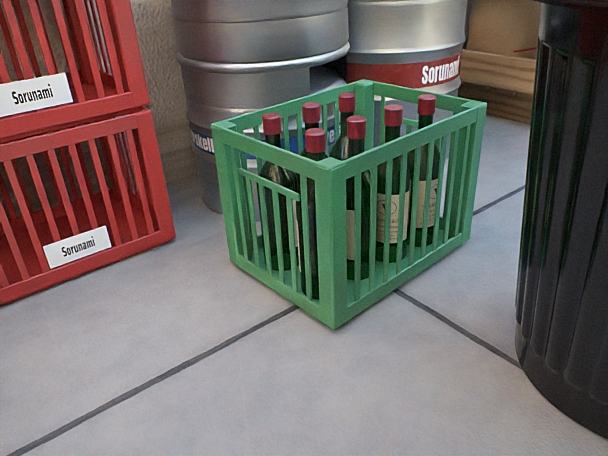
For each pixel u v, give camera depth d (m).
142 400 0.741
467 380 0.741
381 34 1.233
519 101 1.686
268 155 0.791
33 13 0.812
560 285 0.602
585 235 0.549
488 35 1.692
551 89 0.546
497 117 1.768
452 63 1.318
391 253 0.981
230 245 1.003
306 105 0.912
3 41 1.068
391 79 1.280
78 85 0.893
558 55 0.526
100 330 0.883
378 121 1.341
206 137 1.150
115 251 1.050
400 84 1.284
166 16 1.255
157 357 0.817
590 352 0.600
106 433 0.694
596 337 0.586
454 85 1.365
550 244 0.602
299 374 0.769
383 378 0.753
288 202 0.798
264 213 0.865
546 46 0.550
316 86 1.124
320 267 0.794
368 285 0.935
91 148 0.945
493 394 0.717
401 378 0.751
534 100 0.625
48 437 0.693
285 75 1.039
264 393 0.740
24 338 0.876
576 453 0.630
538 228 0.627
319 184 0.720
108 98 0.932
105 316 0.917
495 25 1.657
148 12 1.226
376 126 1.349
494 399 0.709
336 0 1.040
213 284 0.986
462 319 0.858
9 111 0.839
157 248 1.115
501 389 0.724
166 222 1.098
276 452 0.654
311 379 0.759
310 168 0.723
